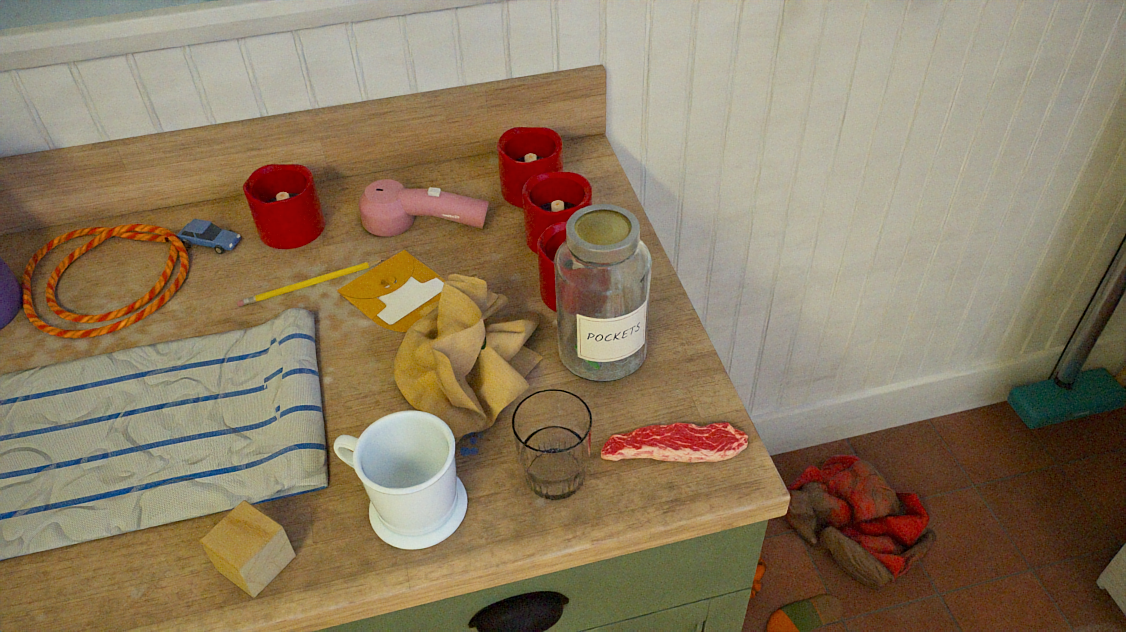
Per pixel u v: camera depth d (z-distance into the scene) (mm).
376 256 1093
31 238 1134
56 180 1108
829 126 1389
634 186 1374
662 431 880
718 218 1465
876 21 1277
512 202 1153
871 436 2008
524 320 934
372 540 815
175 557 808
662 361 960
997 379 1996
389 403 928
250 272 1078
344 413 921
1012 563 1780
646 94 1264
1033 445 1979
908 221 1586
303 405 907
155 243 1121
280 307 1034
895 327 1793
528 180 1071
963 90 1407
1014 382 2024
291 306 1035
